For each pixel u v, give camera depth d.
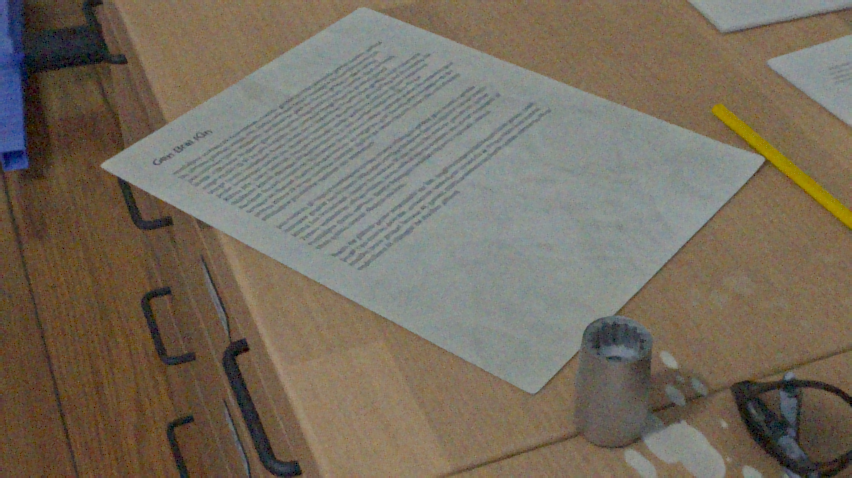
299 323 0.604
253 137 0.719
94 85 2.416
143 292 1.965
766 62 0.776
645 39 0.798
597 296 0.614
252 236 0.652
